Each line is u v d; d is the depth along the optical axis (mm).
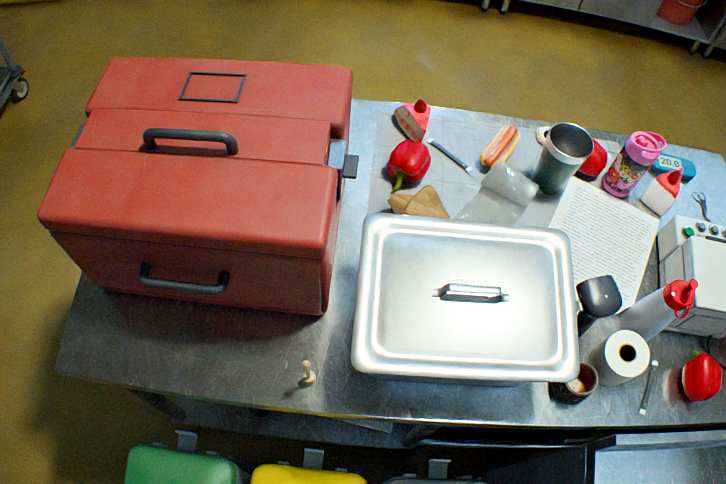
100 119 794
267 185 744
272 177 751
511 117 1192
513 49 2608
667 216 1087
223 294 891
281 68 853
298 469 1099
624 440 799
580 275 1008
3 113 2307
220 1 2711
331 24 2630
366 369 757
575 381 897
